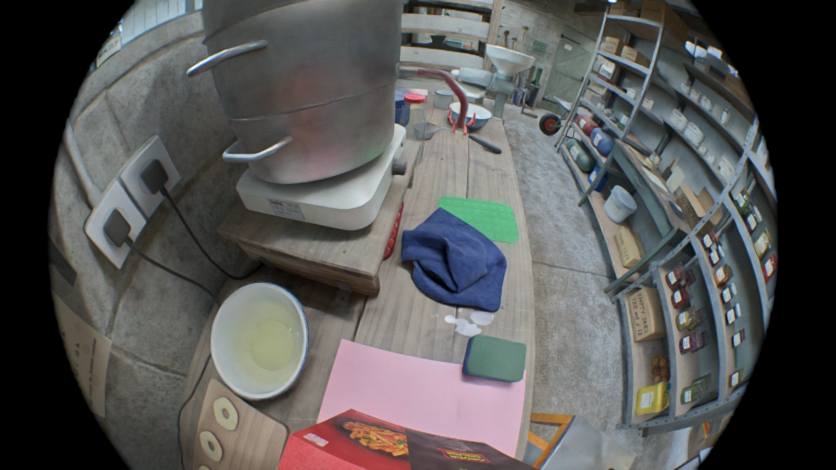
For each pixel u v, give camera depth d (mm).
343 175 286
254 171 245
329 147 223
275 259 358
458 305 382
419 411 269
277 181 242
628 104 1376
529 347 333
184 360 240
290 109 168
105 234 77
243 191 273
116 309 100
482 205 530
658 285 776
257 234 299
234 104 152
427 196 541
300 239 299
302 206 270
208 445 145
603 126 1922
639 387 676
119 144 84
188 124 211
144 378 121
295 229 309
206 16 65
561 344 1050
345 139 227
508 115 3049
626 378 840
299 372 232
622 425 596
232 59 111
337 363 305
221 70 120
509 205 544
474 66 921
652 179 878
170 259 232
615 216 1434
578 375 921
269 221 316
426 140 712
